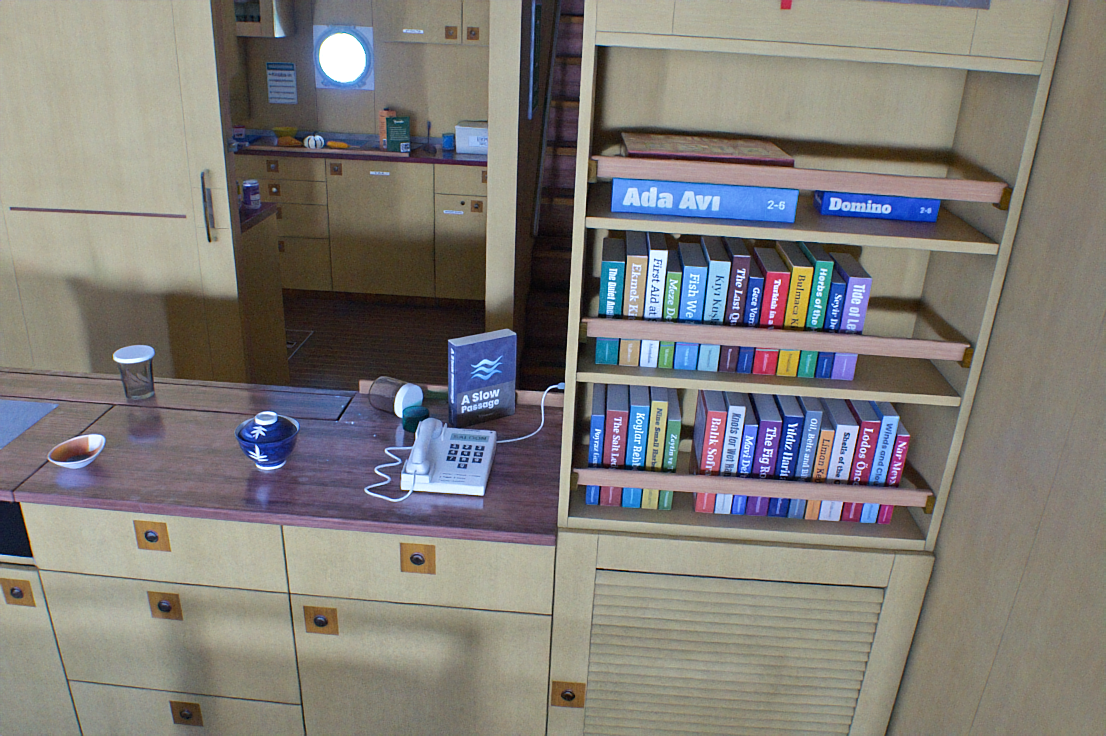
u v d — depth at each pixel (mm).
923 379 1517
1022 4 1200
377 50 5037
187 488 1650
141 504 1596
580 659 1697
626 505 1626
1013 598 1263
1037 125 1265
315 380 4156
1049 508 1181
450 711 1774
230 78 4899
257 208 3547
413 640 1704
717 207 1398
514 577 1627
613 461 1591
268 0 4631
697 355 1498
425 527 1576
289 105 5194
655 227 1370
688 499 1663
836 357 1483
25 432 1816
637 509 1623
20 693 1842
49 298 3128
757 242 1652
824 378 1501
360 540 1615
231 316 3113
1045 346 1223
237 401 2003
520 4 2675
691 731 1769
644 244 1503
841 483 1581
